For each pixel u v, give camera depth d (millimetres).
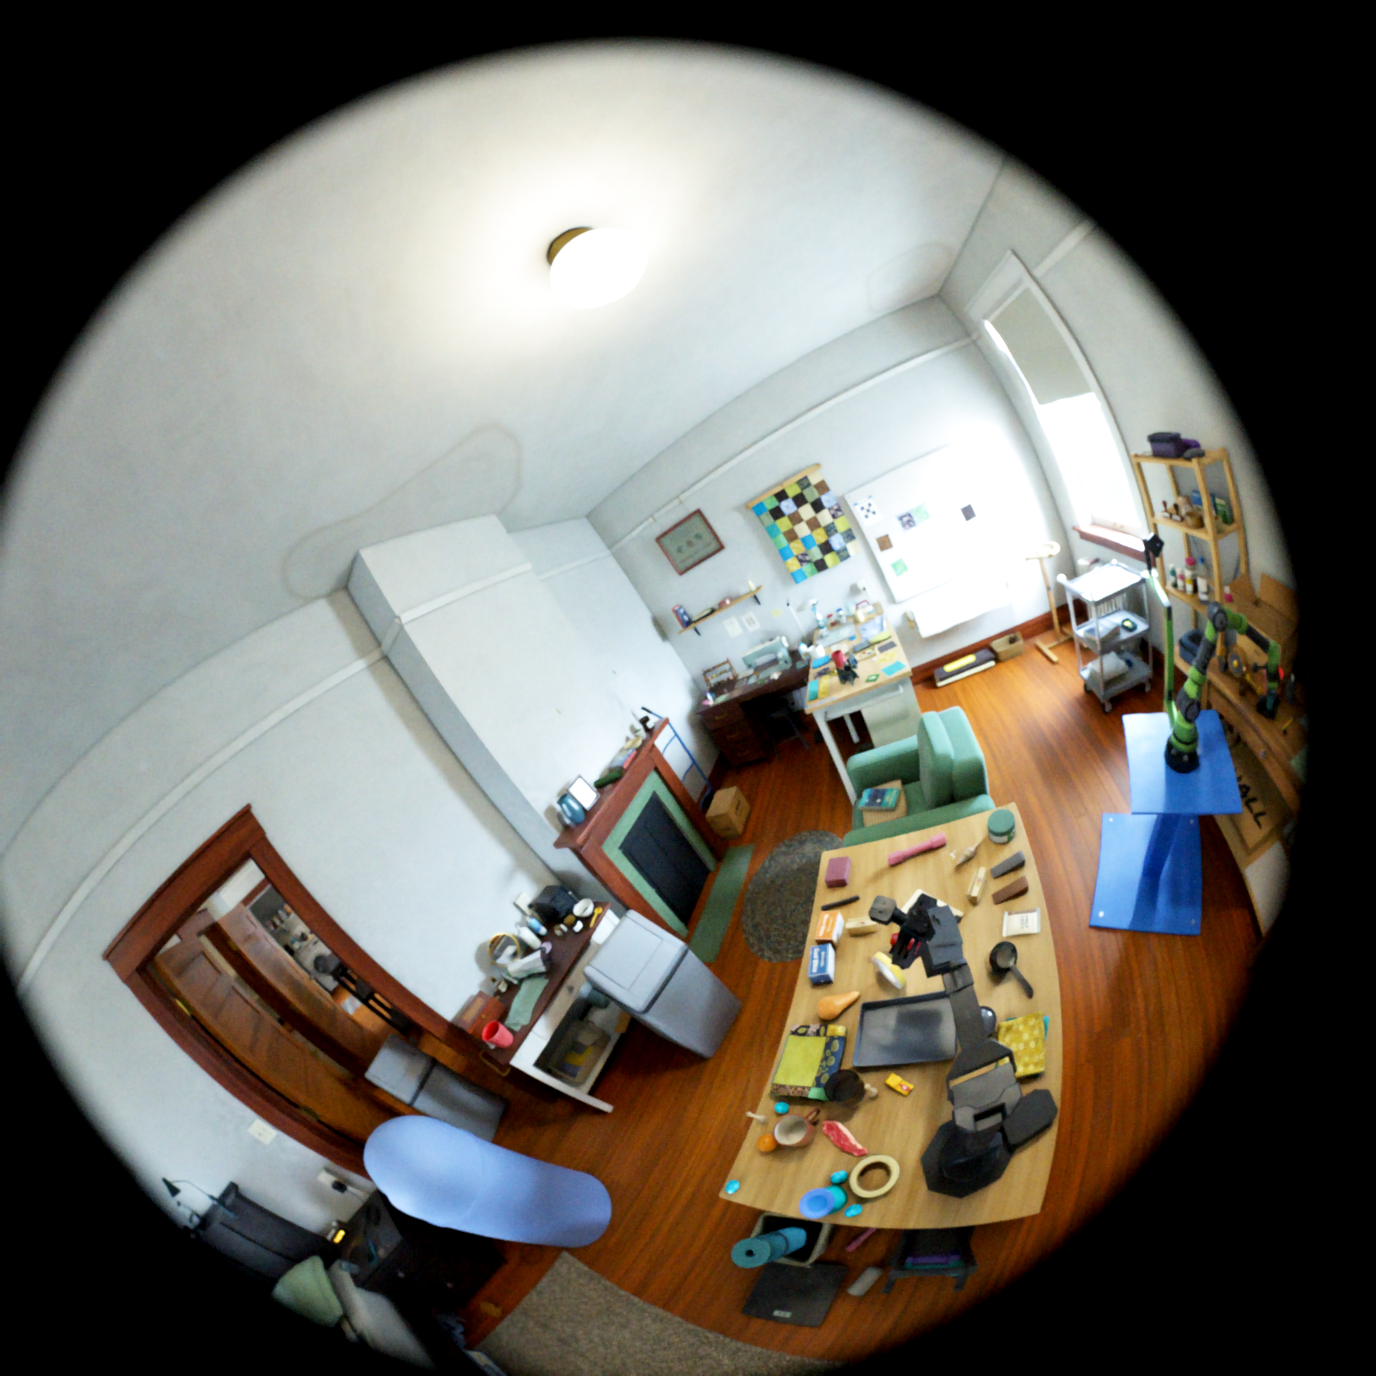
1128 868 619
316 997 2307
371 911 1352
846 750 2905
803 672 2899
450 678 1708
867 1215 224
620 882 2012
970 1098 200
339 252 216
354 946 1217
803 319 1395
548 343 982
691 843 2643
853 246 676
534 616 2225
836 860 1191
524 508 2458
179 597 661
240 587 948
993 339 951
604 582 3411
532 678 2079
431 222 274
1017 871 686
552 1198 697
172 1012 435
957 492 1965
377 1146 552
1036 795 1326
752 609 3345
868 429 2084
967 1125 167
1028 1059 289
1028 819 1280
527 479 2055
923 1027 563
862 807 1666
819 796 2674
